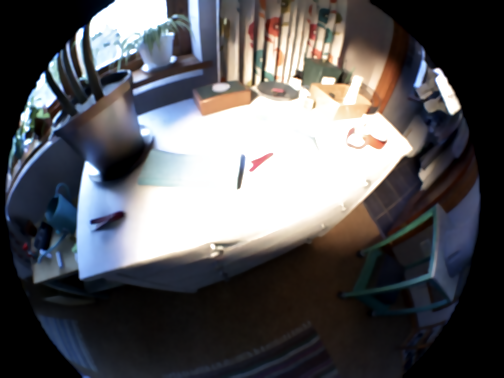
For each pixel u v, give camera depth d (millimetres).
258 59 494
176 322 967
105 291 1008
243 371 806
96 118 215
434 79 122
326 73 469
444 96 118
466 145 367
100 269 254
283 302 1060
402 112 1328
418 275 847
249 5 298
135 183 349
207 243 369
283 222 472
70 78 173
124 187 344
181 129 434
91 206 318
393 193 1515
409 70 748
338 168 380
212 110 457
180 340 904
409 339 677
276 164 375
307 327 963
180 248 291
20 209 416
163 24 302
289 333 949
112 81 288
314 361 822
